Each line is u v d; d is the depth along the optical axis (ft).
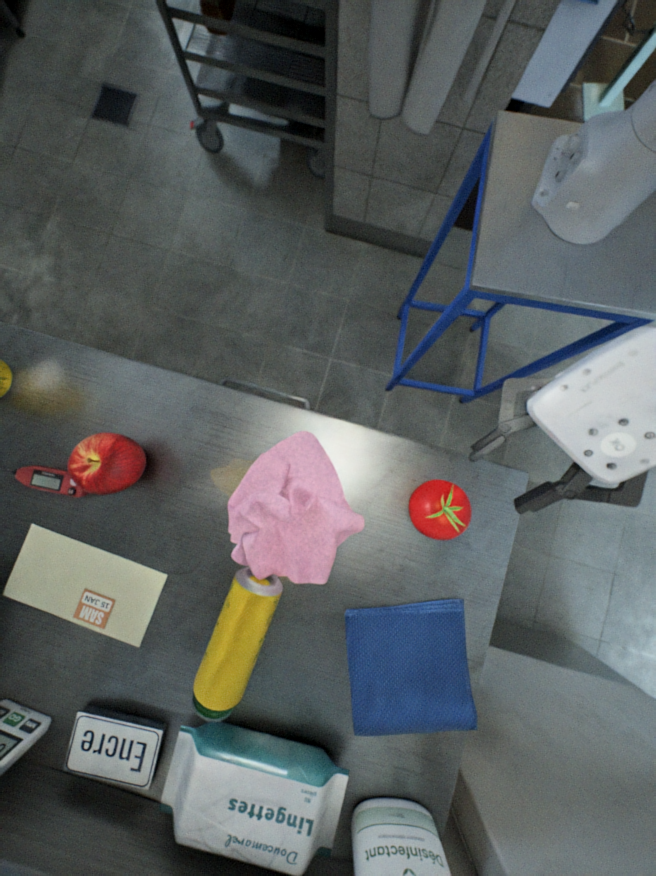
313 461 1.257
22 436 1.268
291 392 4.213
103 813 1.088
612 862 1.282
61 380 1.284
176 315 4.292
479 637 1.214
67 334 4.266
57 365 1.289
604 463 0.769
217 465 1.260
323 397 4.209
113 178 4.431
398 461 1.263
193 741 1.089
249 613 1.022
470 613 1.220
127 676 1.201
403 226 3.915
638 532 4.086
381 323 4.284
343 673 1.203
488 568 1.233
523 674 2.657
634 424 0.718
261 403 1.279
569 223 1.686
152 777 1.147
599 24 3.290
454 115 2.646
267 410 1.277
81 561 1.228
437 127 2.766
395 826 1.069
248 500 1.134
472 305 4.305
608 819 1.480
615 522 4.096
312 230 4.380
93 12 4.619
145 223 4.384
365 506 1.249
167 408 1.277
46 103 4.513
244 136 4.481
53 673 1.202
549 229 1.763
